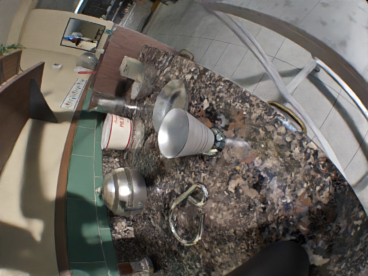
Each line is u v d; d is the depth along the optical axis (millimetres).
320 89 579
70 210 334
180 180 242
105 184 302
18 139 361
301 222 88
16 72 581
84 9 3459
